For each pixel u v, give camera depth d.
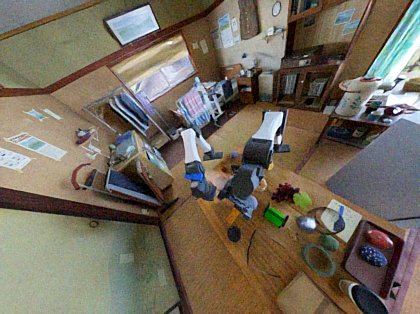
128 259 0.826
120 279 0.696
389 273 0.316
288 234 0.472
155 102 2.476
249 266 0.452
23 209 0.576
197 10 2.126
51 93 1.542
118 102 1.774
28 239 0.520
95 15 1.462
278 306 0.361
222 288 0.882
